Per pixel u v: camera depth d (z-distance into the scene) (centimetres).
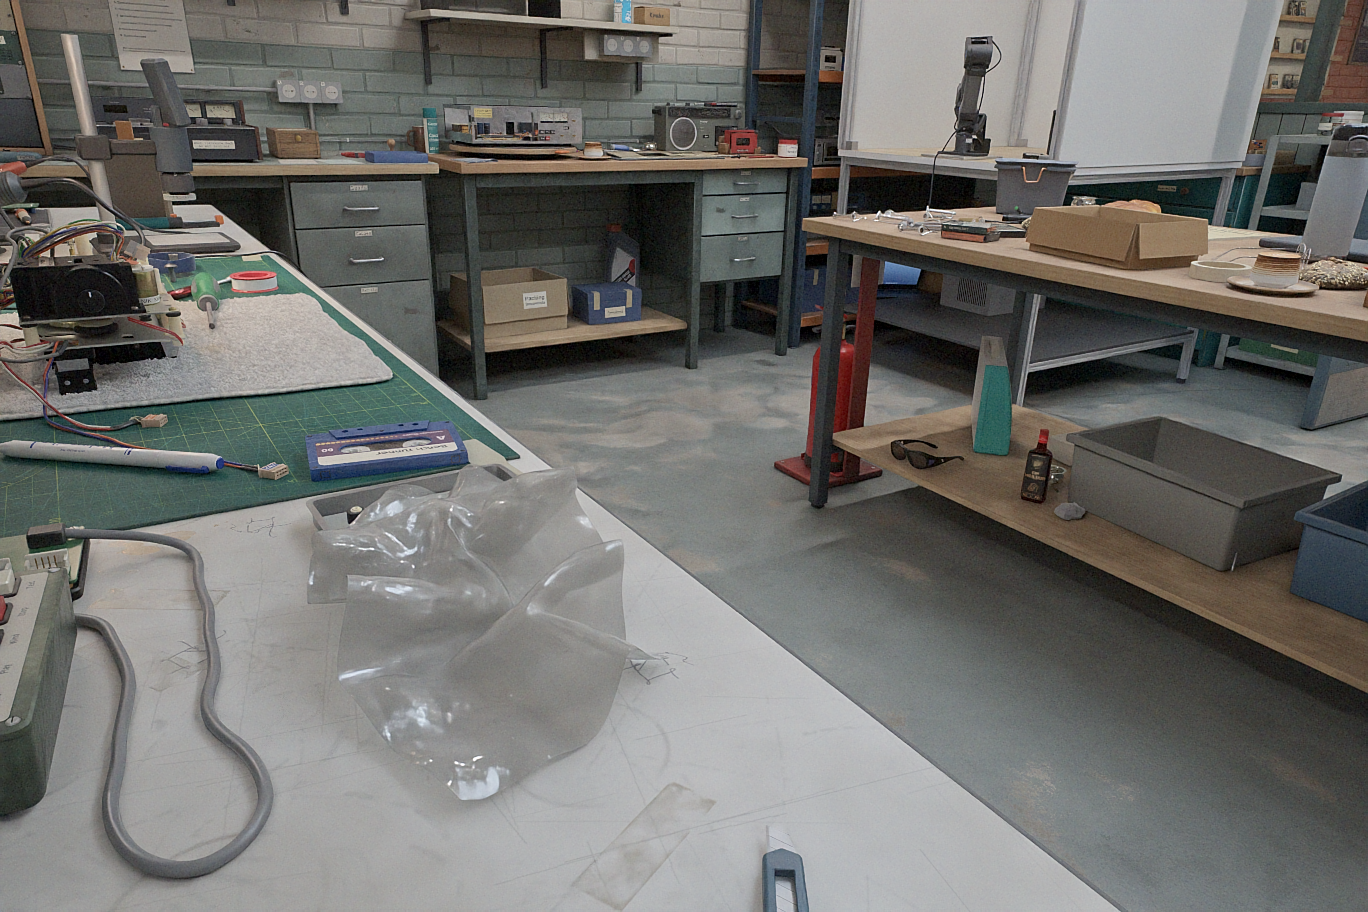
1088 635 209.6
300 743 37.8
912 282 498.1
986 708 183.4
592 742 38.2
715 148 419.3
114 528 54.7
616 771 36.6
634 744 38.1
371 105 357.9
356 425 71.9
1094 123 315.3
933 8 401.4
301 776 36.0
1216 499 192.0
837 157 420.6
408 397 78.7
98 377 79.6
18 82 279.0
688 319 395.8
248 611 47.0
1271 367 427.8
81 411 72.5
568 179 345.6
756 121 440.7
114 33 310.9
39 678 35.2
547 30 376.2
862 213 450.6
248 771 36.2
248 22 329.3
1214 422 352.4
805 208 418.7
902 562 239.8
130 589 48.8
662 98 420.2
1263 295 158.5
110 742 37.7
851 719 40.1
